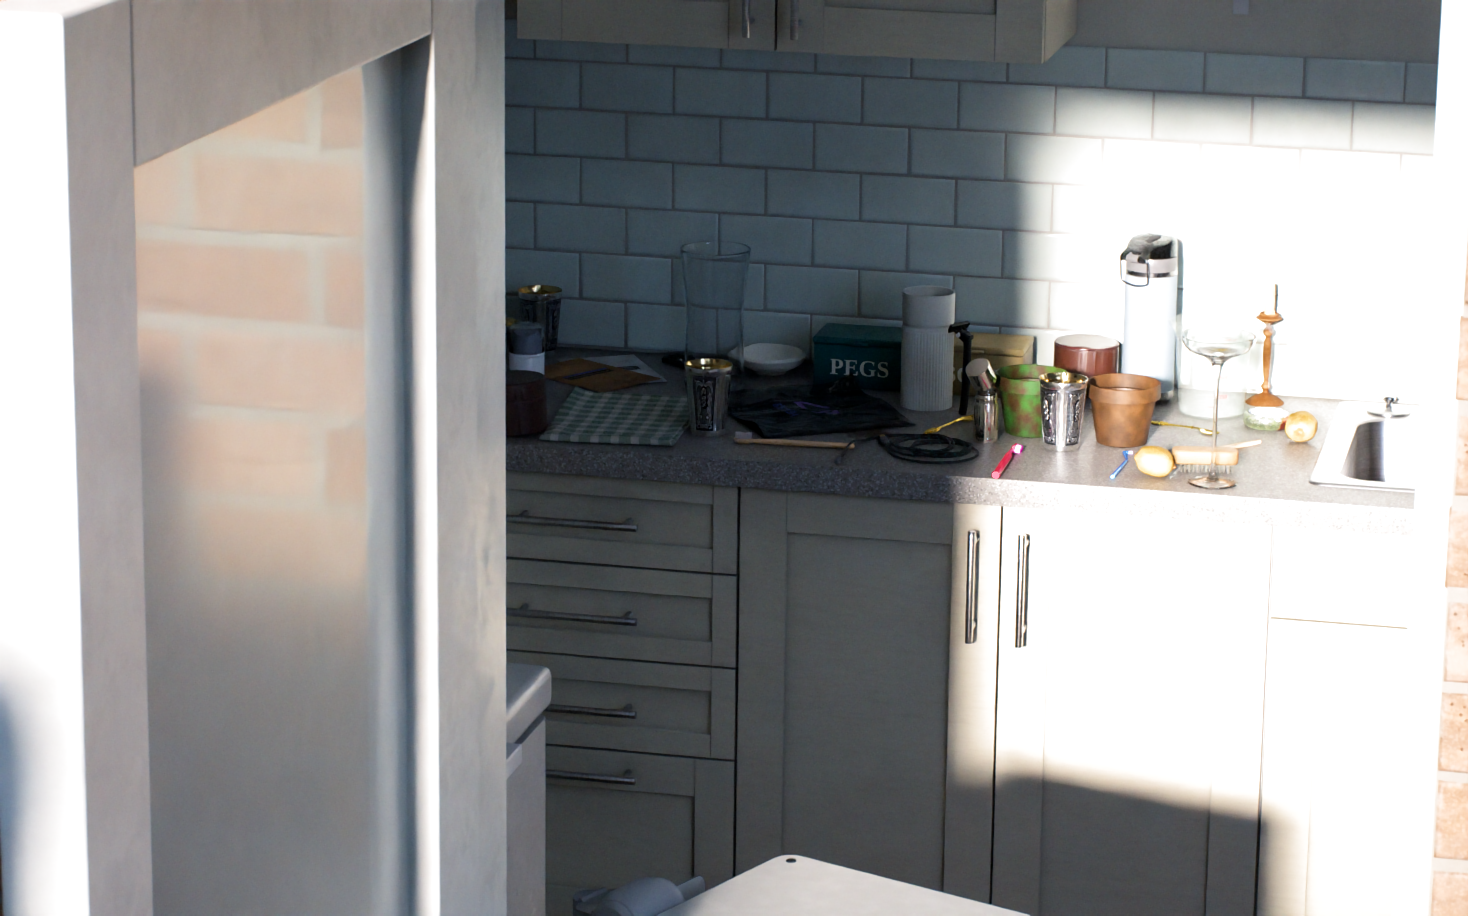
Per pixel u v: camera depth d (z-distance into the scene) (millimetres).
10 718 2572
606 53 6400
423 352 3202
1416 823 3246
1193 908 5917
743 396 6191
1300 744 5812
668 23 6029
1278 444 5991
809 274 6411
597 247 6480
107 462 2570
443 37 3163
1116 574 5822
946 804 5958
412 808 3300
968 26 5927
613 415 6085
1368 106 6146
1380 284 6207
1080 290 6316
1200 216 6245
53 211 2481
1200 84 6196
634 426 6022
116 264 2561
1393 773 5799
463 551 3310
